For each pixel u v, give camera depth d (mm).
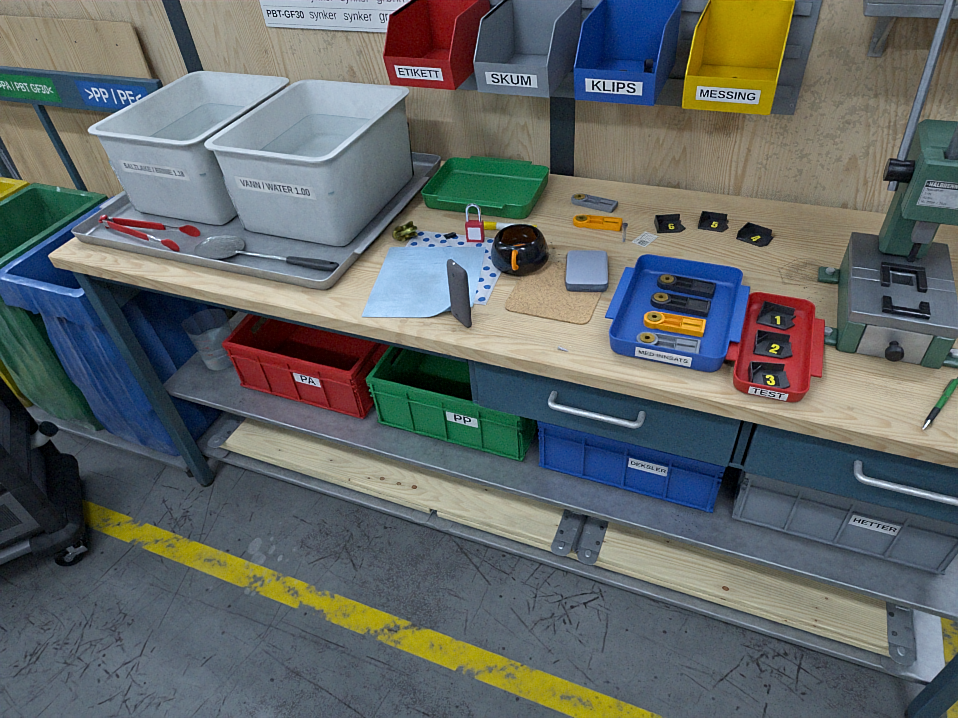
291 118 1594
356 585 1837
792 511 1349
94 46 1900
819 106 1318
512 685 1610
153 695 1657
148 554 1962
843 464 1060
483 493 1812
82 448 2298
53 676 1712
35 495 1781
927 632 1501
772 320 1147
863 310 1033
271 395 1841
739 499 1399
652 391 1074
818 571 1342
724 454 1147
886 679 1557
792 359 1080
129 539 2005
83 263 1477
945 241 1292
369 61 1631
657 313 1170
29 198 2141
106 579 1910
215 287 1365
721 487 1508
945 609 1267
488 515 1757
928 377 1034
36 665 1737
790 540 1398
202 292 1373
